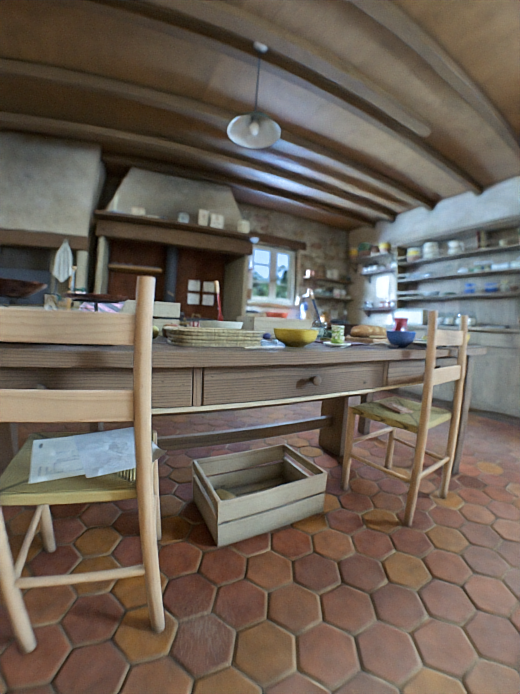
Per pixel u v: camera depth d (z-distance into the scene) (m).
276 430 1.560
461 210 2.977
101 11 1.026
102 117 1.994
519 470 1.331
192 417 2.284
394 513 1.088
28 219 2.132
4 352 0.470
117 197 2.587
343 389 0.943
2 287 0.528
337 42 1.320
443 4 0.972
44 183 2.169
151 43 1.339
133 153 2.587
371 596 0.674
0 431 1.017
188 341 0.793
